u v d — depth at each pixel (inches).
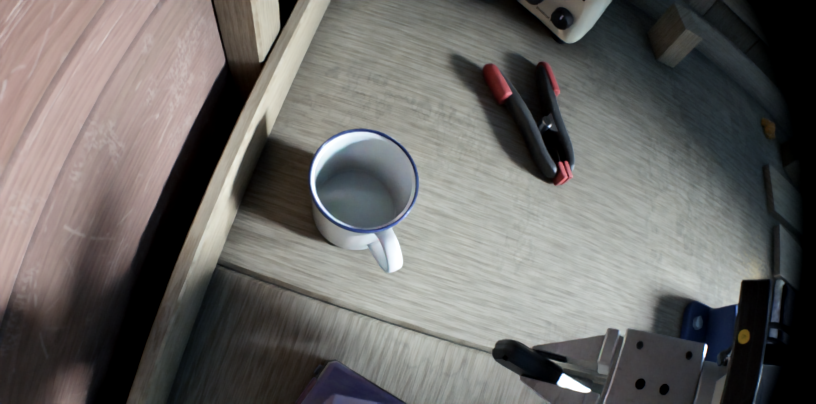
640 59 19.97
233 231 16.72
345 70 18.74
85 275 11.26
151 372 12.61
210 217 14.00
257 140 16.26
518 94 17.70
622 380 9.49
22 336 8.72
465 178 17.46
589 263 16.55
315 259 16.48
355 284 16.25
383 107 18.26
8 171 7.09
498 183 17.44
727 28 18.90
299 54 17.85
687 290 16.19
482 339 15.71
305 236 16.71
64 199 9.30
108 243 12.14
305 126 17.94
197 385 15.13
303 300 16.06
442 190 17.30
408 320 15.91
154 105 12.21
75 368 11.77
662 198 17.49
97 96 9.26
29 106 7.05
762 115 19.93
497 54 19.30
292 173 17.38
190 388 15.09
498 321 15.90
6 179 7.07
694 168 18.09
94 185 10.47
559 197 17.34
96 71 8.83
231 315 15.87
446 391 15.18
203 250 14.14
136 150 12.11
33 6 6.00
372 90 18.48
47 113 7.68
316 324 15.83
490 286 16.27
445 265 16.48
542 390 11.51
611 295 16.16
